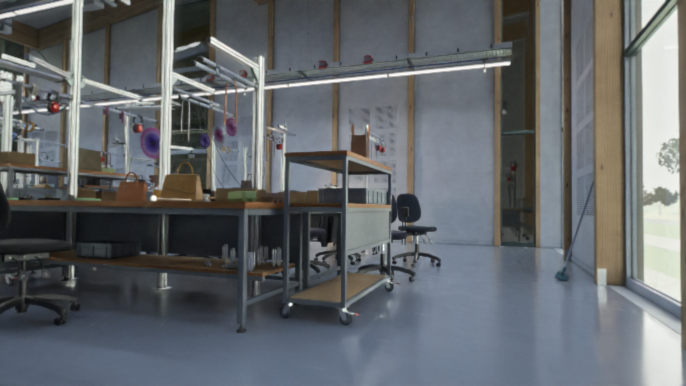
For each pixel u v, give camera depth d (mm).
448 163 8598
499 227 8130
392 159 9009
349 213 2663
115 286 3708
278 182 9954
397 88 9021
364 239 2969
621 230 4028
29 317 2666
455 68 7002
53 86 12749
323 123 9598
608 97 4101
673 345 2265
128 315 2743
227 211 2462
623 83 4061
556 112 7934
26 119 13091
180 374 1796
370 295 3459
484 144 8366
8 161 3762
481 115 8403
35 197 3929
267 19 10202
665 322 2716
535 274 4686
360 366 1912
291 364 1926
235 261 3016
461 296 3463
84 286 3691
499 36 8242
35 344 2156
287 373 1821
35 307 2924
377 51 9203
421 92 8838
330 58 9589
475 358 2032
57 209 2957
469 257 6247
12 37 12193
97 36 12173
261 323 2593
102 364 1898
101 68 12077
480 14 8472
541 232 7958
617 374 1855
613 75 4092
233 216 3499
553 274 4702
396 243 8553
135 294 3388
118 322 2577
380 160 9101
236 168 10375
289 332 2415
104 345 2154
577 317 2831
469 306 3112
